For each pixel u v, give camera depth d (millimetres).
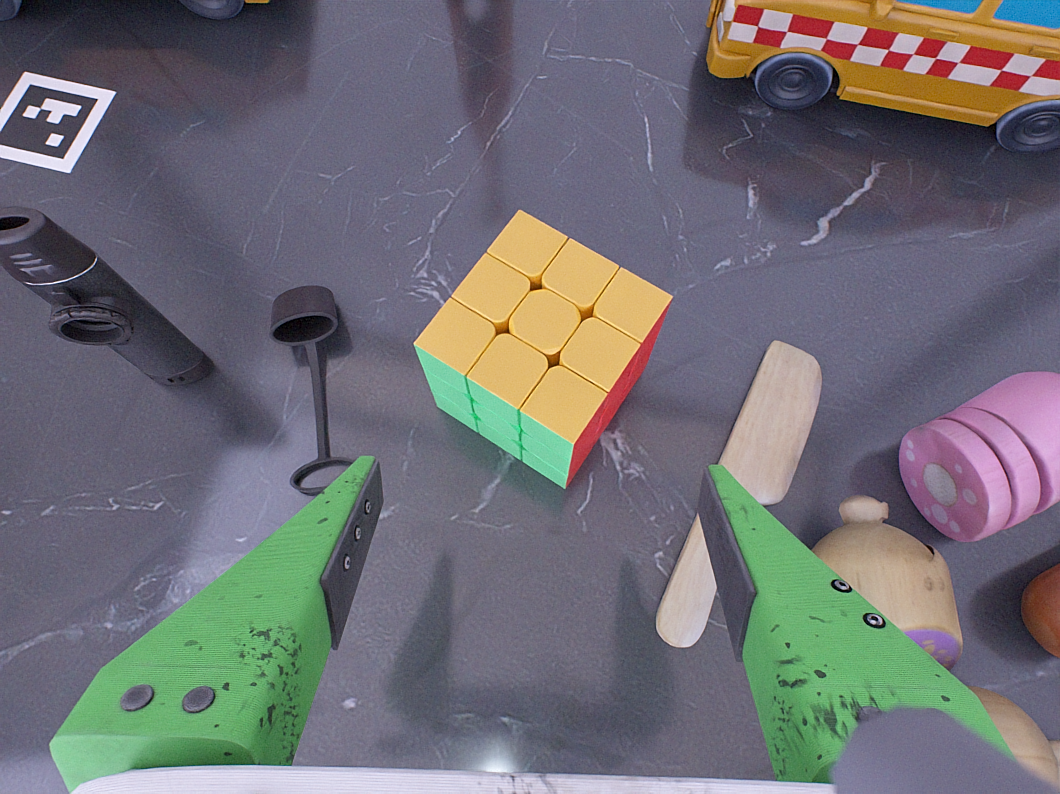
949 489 228
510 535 245
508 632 235
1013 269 282
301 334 262
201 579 240
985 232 287
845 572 208
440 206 291
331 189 294
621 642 234
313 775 89
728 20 273
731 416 260
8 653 232
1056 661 232
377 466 169
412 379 265
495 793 88
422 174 296
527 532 246
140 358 240
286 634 118
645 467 254
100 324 215
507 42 321
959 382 265
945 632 200
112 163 298
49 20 324
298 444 256
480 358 207
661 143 302
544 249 219
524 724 225
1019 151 298
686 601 232
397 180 295
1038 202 292
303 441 257
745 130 304
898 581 202
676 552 244
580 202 292
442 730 225
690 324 273
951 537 235
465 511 248
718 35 286
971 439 218
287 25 324
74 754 102
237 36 321
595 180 295
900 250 284
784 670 114
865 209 291
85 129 303
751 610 132
